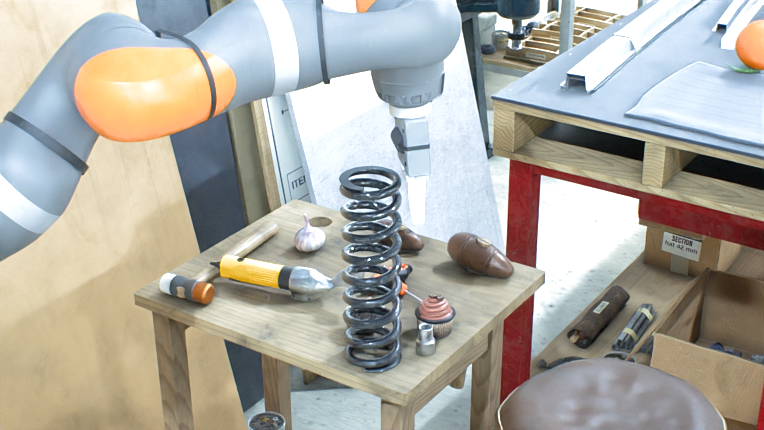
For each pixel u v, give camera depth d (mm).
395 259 1852
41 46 2394
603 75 2396
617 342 2819
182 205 2717
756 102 2289
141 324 2622
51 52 2414
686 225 2616
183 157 2829
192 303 2076
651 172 2200
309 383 3218
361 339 1946
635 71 2457
